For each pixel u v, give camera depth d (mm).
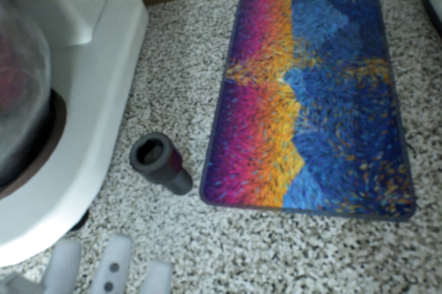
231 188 205
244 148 219
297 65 248
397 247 161
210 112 248
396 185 177
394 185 177
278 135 217
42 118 206
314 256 170
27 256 204
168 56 302
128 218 215
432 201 168
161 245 198
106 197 230
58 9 263
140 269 193
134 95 284
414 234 162
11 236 193
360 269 160
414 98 205
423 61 219
